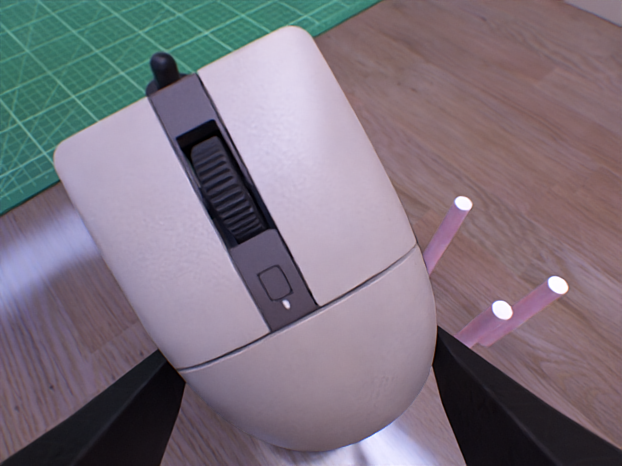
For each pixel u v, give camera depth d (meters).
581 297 0.247
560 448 0.066
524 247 0.267
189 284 0.072
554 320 0.238
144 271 0.073
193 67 0.366
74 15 0.413
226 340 0.074
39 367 0.219
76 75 0.358
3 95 0.342
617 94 0.358
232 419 0.086
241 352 0.074
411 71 0.372
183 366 0.079
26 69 0.362
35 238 0.265
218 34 0.397
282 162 0.071
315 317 0.074
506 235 0.272
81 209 0.073
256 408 0.080
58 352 0.224
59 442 0.070
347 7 0.429
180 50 0.381
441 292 0.248
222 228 0.076
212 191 0.067
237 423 0.087
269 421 0.083
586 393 0.215
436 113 0.340
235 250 0.071
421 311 0.084
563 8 0.440
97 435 0.071
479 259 0.261
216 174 0.067
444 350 0.101
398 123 0.332
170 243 0.071
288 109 0.071
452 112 0.341
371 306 0.076
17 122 0.323
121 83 0.352
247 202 0.068
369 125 0.330
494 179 0.299
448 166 0.306
